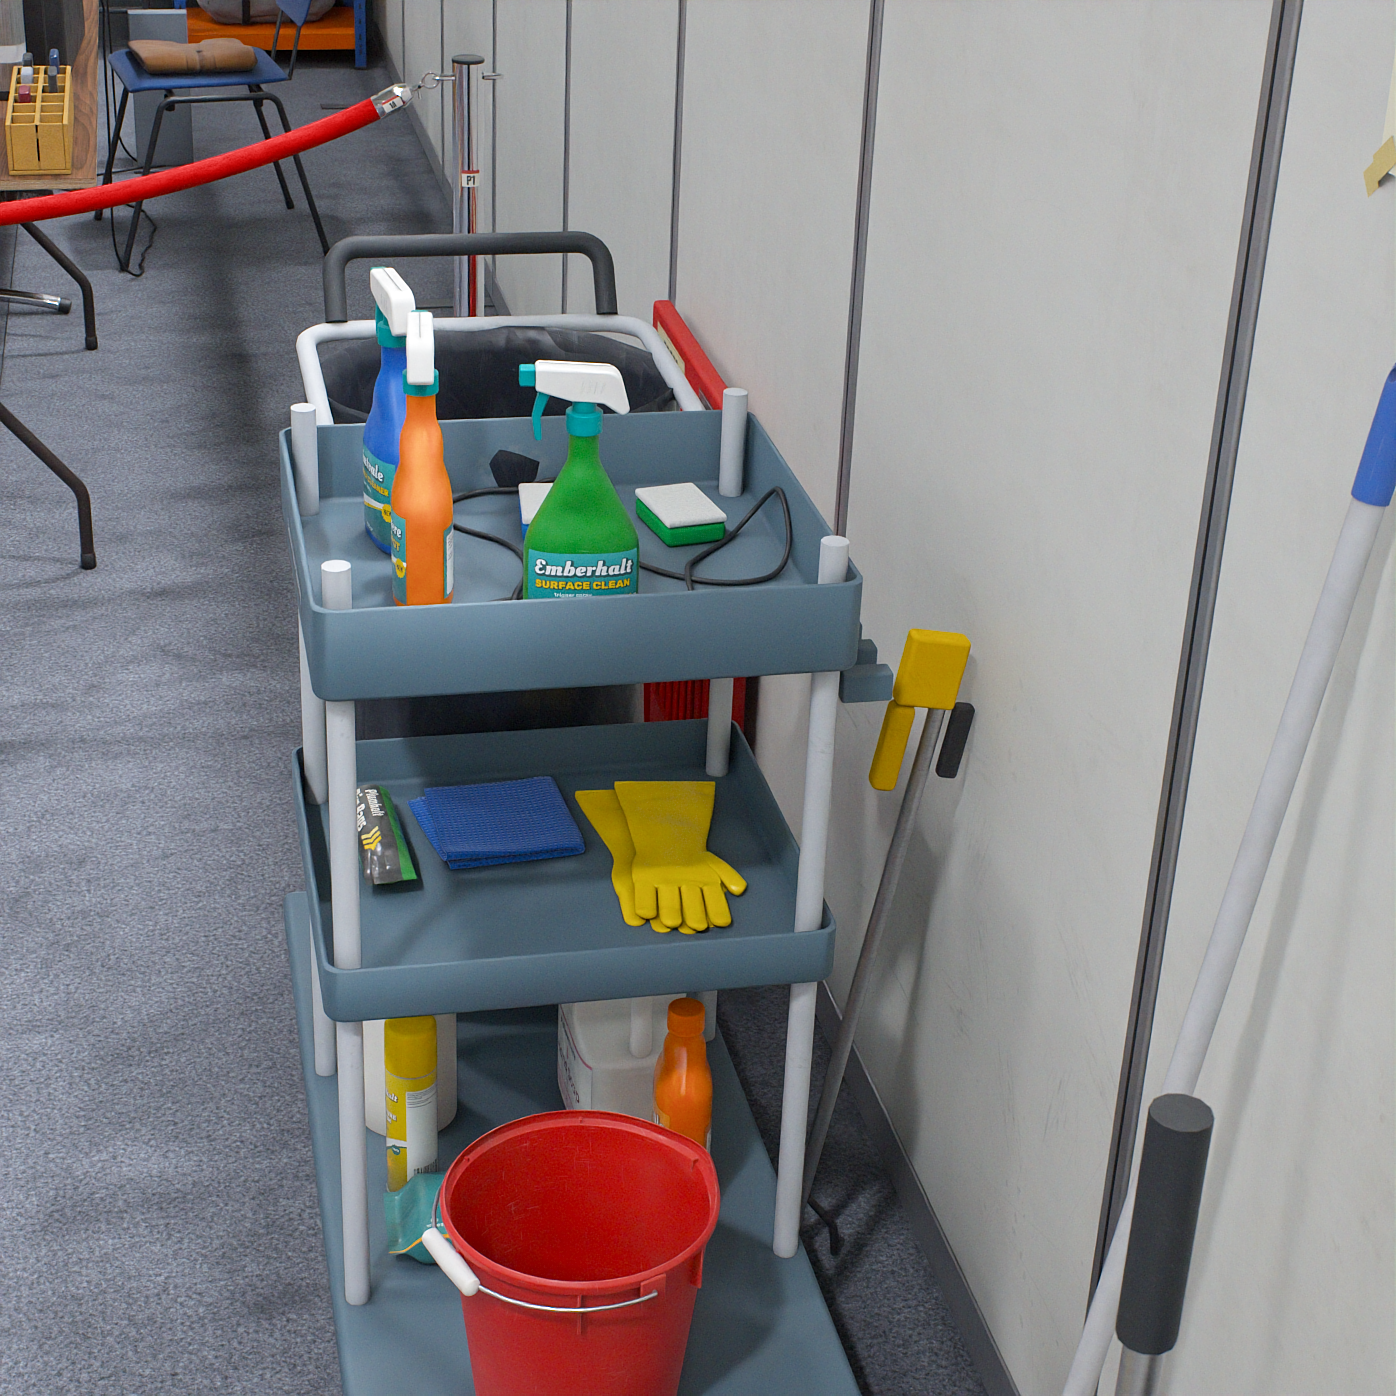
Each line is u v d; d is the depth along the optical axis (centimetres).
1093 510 218.5
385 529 241.7
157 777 378.5
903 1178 290.4
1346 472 171.1
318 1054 281.8
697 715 365.2
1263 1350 193.6
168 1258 278.2
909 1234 287.1
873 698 232.7
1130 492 209.8
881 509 283.5
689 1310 227.3
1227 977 176.5
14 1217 283.5
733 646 221.0
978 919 257.7
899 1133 292.0
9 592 436.9
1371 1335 175.2
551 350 288.1
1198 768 199.3
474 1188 233.1
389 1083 257.2
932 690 249.8
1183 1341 209.6
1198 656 196.9
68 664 412.2
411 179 695.8
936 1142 277.4
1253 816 171.7
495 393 290.1
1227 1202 198.8
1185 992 204.7
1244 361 185.4
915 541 271.3
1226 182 187.2
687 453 261.1
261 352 557.9
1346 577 163.3
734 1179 268.7
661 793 268.4
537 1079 283.9
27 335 562.4
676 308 388.4
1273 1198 190.1
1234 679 191.4
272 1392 259.6
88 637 421.8
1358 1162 175.6
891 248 273.4
